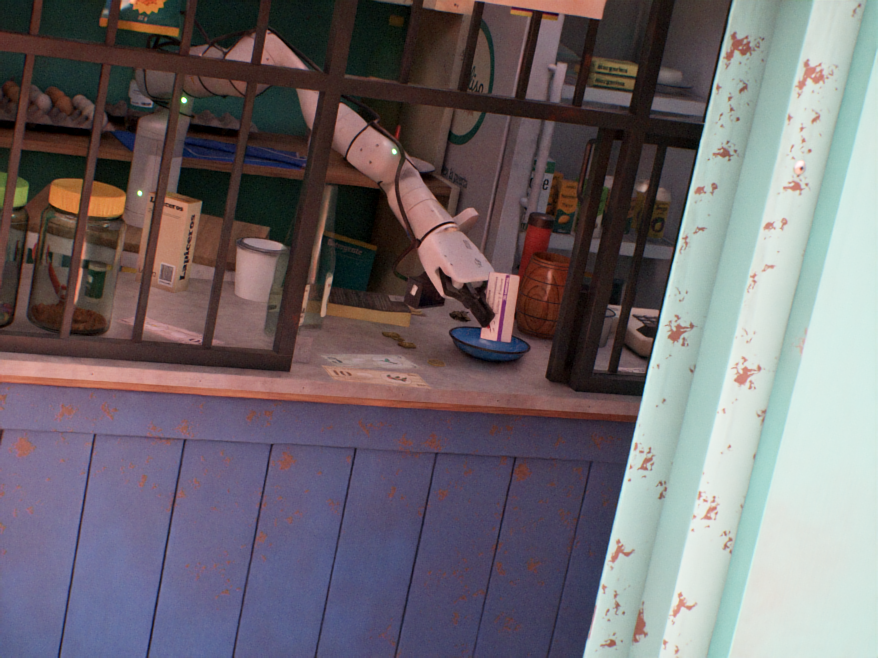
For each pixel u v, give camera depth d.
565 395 3.422
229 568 3.315
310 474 3.318
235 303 3.570
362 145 3.576
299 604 3.381
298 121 5.252
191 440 3.225
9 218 3.022
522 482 3.469
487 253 4.893
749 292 1.565
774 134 1.613
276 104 5.216
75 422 3.132
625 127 3.342
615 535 1.710
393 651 3.474
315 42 5.206
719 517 1.616
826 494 1.610
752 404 1.596
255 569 3.333
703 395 1.676
